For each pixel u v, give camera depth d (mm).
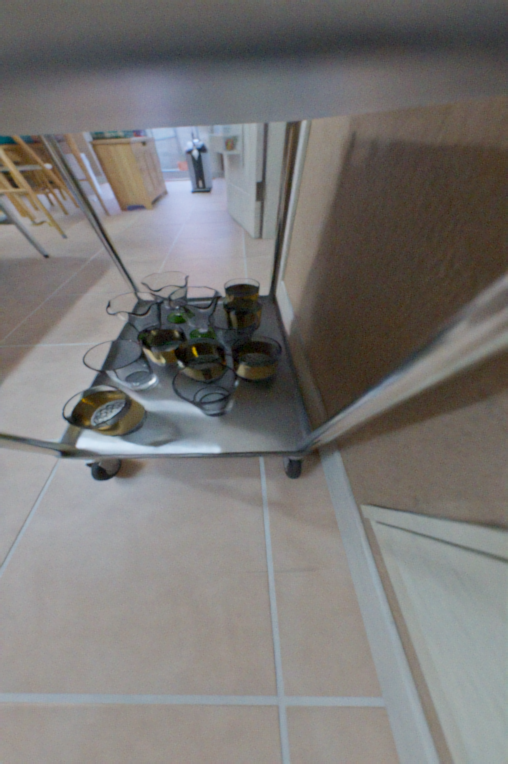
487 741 144
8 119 63
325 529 370
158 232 1509
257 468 441
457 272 161
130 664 283
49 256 1262
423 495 201
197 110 66
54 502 413
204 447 331
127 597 324
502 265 134
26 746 248
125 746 245
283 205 384
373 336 268
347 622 301
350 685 267
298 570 338
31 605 322
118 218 1800
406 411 218
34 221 1777
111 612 315
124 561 352
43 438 502
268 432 344
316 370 483
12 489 431
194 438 342
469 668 155
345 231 328
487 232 141
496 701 139
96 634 301
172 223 1645
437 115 172
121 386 418
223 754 240
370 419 148
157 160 2132
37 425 525
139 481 432
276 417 361
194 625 304
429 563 185
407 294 211
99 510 401
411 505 216
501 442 138
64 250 1334
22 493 425
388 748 239
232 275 1025
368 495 293
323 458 429
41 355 694
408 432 216
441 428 180
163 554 356
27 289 1004
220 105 56
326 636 293
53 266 1173
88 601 323
